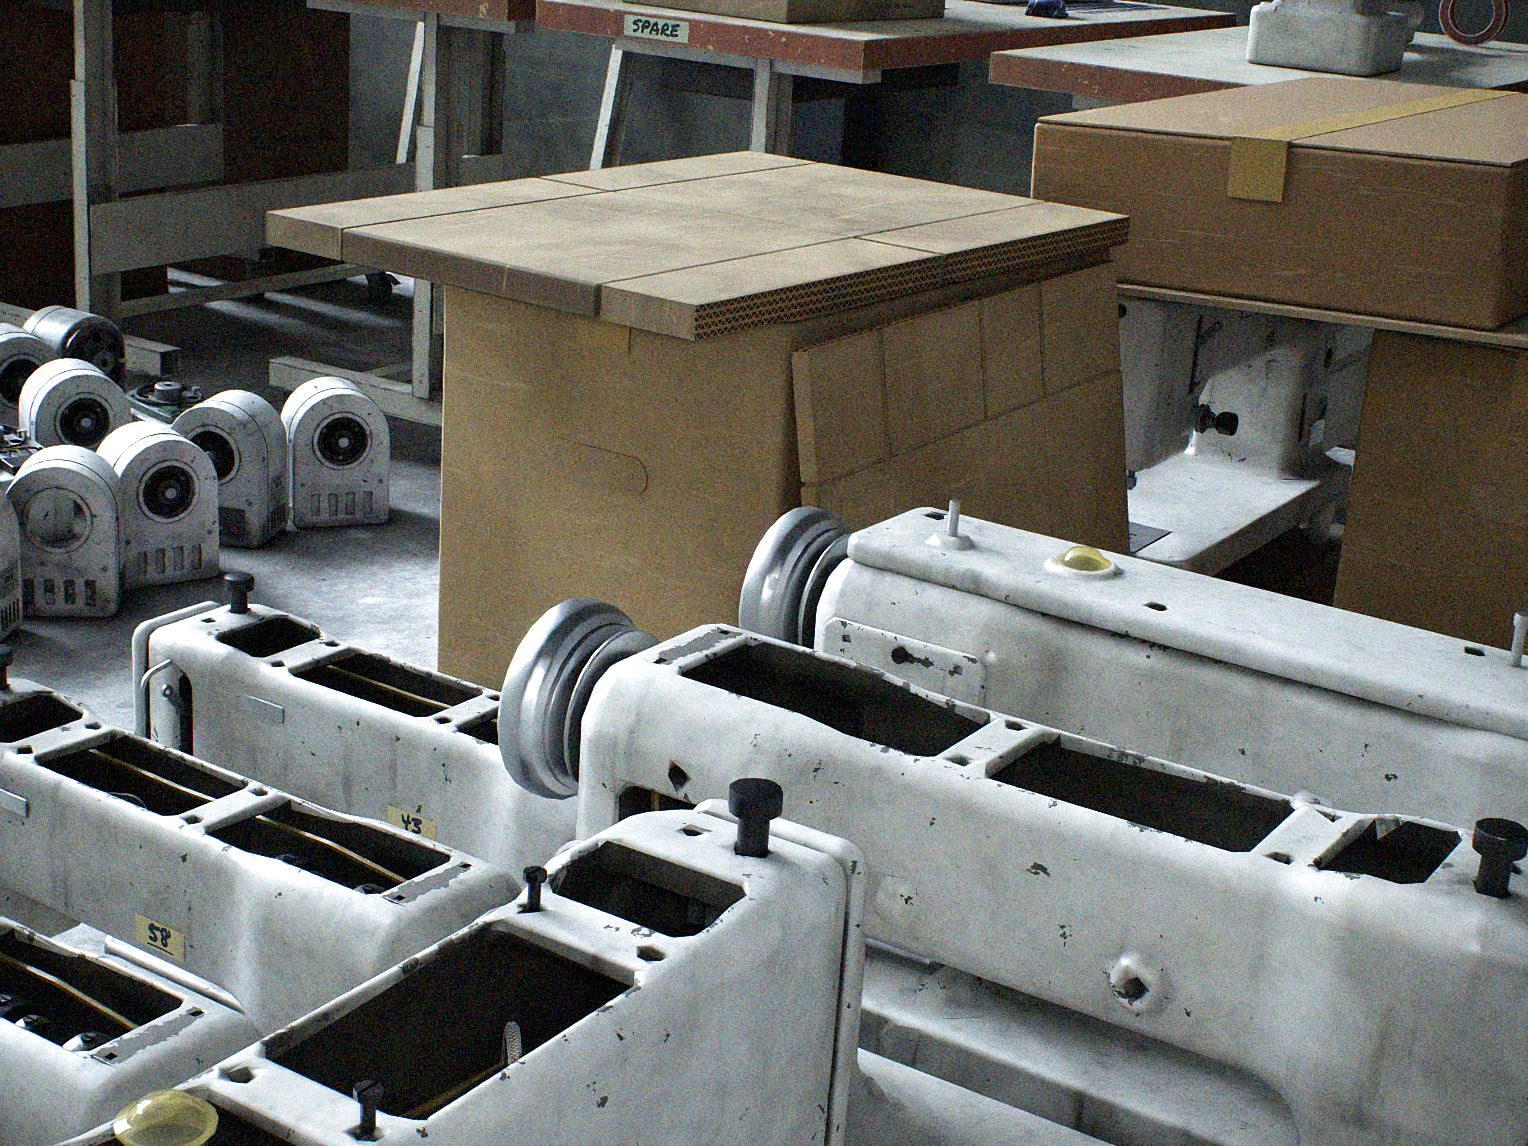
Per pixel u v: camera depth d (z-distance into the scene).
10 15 4.355
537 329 1.683
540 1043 0.828
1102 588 1.205
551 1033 0.836
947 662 1.218
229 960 1.321
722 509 1.621
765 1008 0.855
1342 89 2.390
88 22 3.771
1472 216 1.802
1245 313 2.176
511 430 1.720
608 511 1.682
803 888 0.876
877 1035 1.273
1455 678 1.108
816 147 5.365
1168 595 1.201
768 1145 0.892
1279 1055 0.937
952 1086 1.196
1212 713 1.160
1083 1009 0.989
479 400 1.733
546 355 1.684
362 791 1.545
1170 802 1.032
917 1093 1.187
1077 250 1.853
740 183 1.940
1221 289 1.930
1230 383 2.380
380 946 1.234
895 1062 1.216
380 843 1.345
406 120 6.055
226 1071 0.731
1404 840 0.972
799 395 1.519
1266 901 0.926
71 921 1.522
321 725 1.552
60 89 4.500
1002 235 1.779
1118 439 1.930
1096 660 1.191
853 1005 0.942
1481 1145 0.898
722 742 1.047
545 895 0.859
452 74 3.533
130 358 3.867
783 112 3.190
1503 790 1.075
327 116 4.943
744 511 1.610
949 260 1.693
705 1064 0.837
